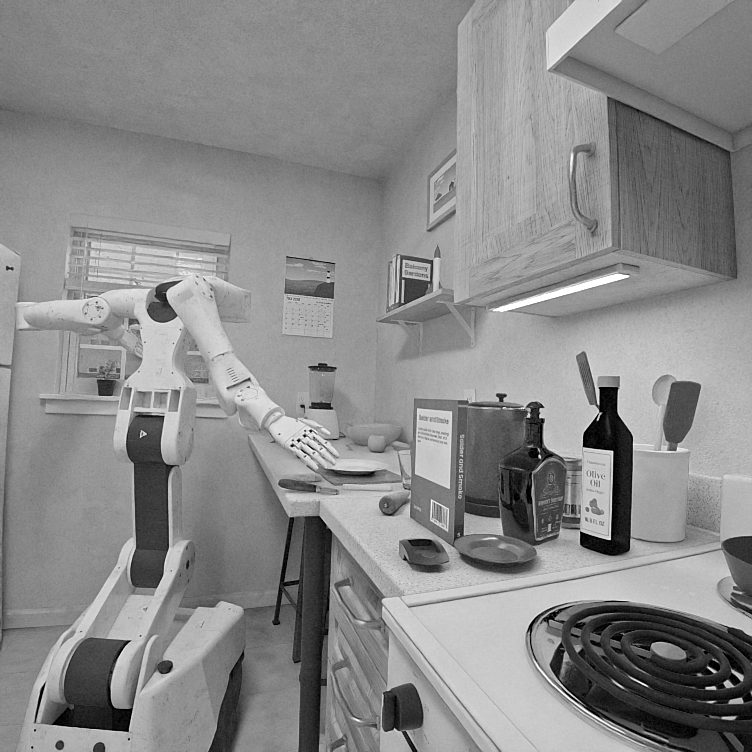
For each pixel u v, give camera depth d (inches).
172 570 50.29
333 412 82.97
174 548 52.23
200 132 81.70
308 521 36.58
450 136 69.09
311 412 81.67
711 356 29.80
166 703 40.16
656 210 25.42
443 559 21.64
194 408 55.02
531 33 31.26
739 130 27.85
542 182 29.76
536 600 18.55
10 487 72.12
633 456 27.44
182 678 42.63
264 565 87.06
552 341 45.37
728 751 9.67
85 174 78.03
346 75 65.67
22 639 67.72
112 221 79.10
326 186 94.73
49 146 75.93
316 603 36.09
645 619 15.83
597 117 25.12
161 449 49.40
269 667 66.27
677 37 20.61
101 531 76.97
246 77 66.47
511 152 33.29
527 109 31.55
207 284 44.54
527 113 31.54
